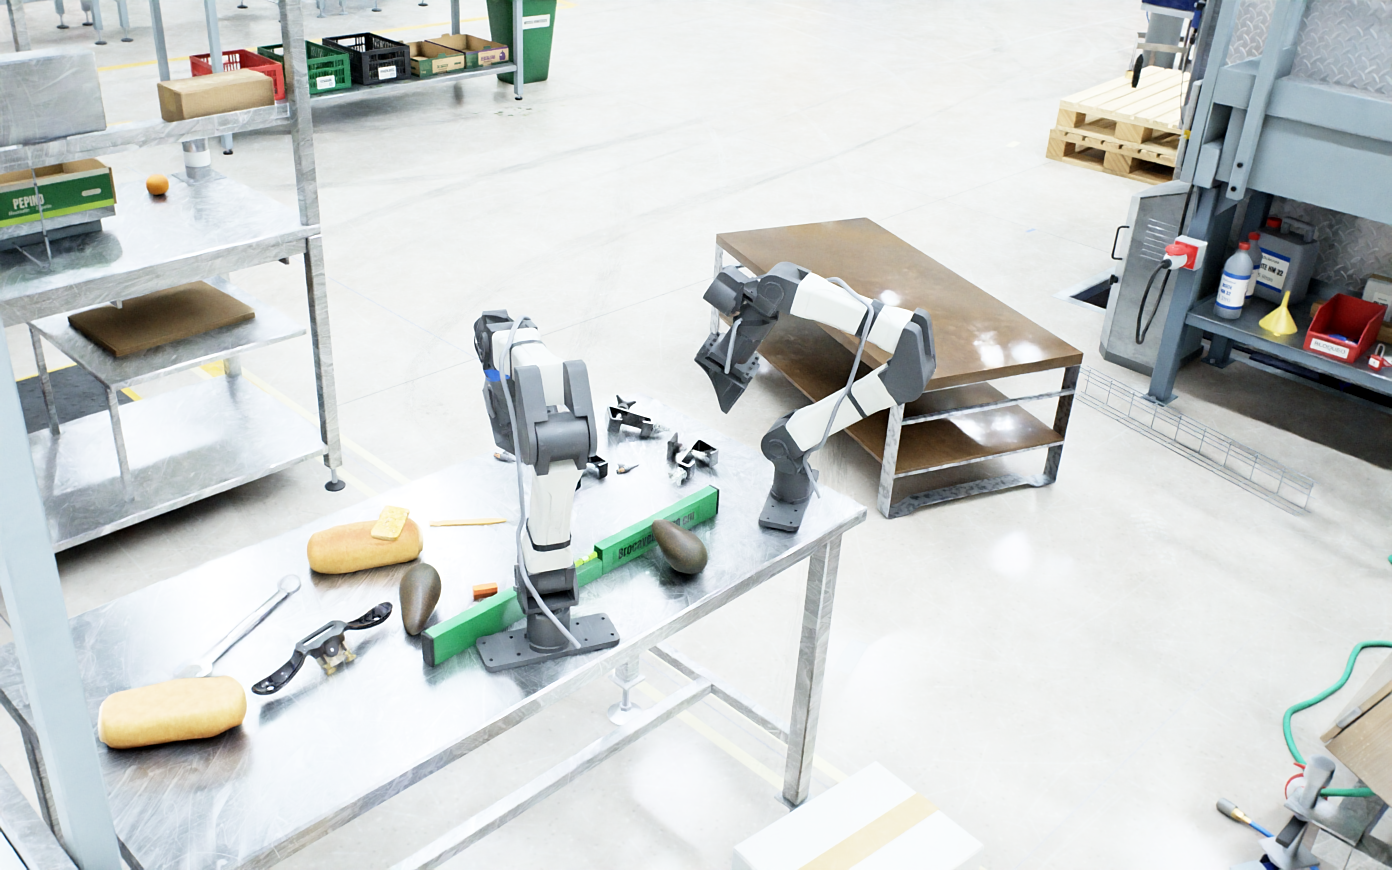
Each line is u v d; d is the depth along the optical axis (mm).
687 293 5093
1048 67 8947
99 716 1620
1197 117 4019
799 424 2149
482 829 2258
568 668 1825
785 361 4211
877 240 4448
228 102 3098
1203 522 3767
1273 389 4579
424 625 1868
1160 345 4376
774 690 3018
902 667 3115
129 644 1823
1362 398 4546
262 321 3497
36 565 1156
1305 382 4640
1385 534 3757
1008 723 2956
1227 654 3221
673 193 6166
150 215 3325
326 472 3778
